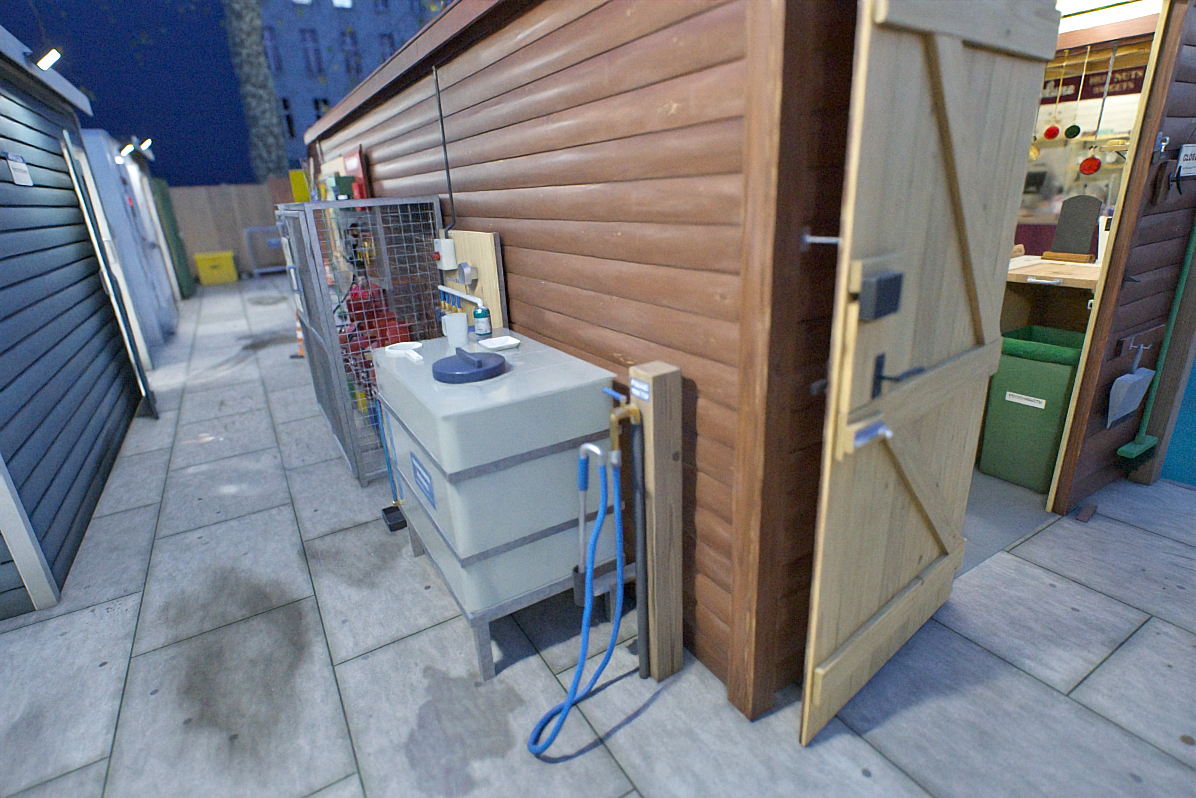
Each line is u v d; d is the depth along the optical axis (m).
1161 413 2.682
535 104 2.015
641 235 1.662
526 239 2.305
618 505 1.615
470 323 2.886
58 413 2.947
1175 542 2.364
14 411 2.444
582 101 1.777
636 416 1.565
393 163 3.734
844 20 1.208
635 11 1.480
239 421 4.297
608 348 1.948
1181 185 2.309
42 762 1.691
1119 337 2.386
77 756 1.703
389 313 3.641
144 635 2.175
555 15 1.793
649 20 1.446
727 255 1.388
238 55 12.680
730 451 1.543
